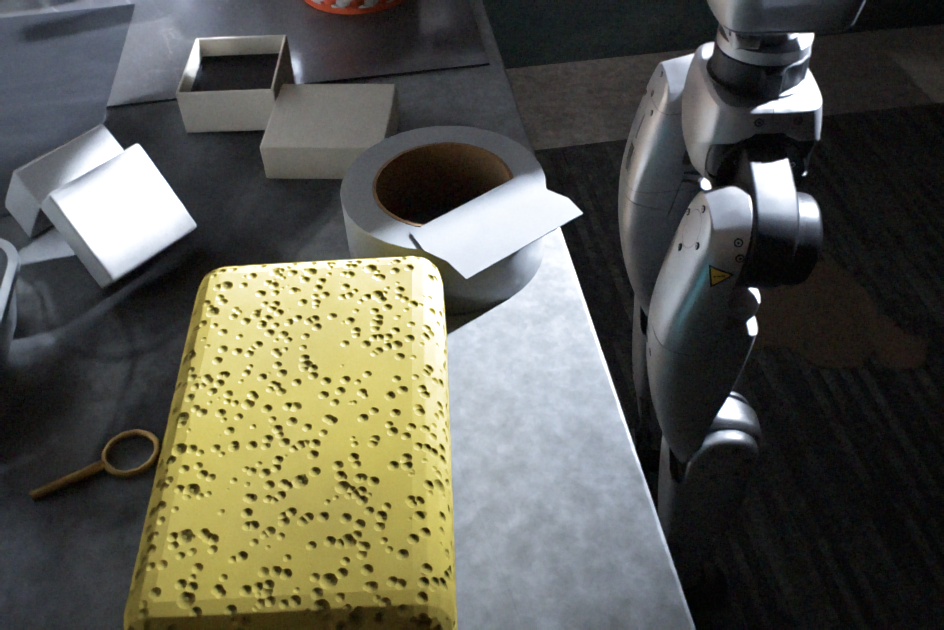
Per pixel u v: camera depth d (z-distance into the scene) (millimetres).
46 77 728
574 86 2324
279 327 431
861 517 1430
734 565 1382
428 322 433
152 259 575
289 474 373
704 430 1041
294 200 610
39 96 707
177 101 700
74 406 495
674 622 398
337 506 362
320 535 353
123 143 664
